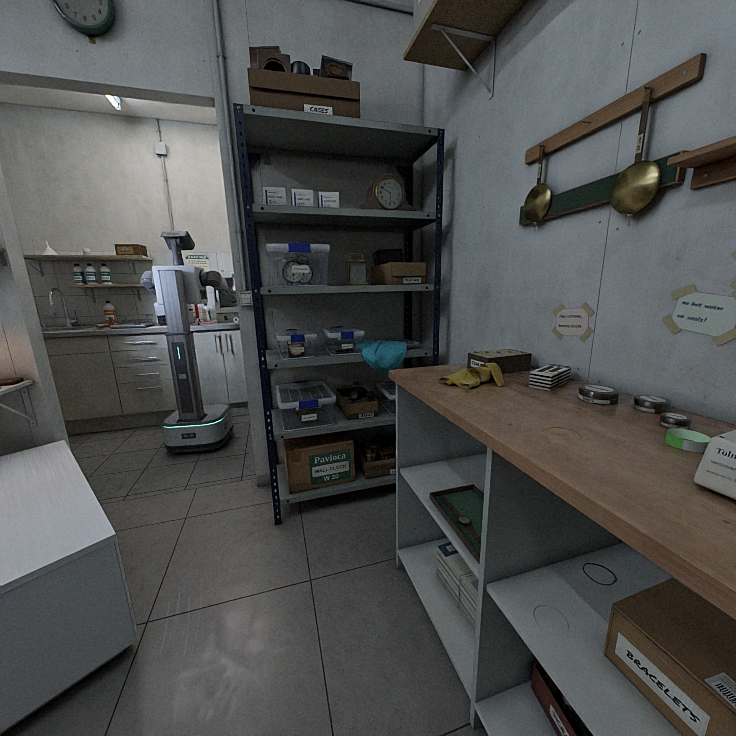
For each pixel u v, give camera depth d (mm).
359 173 1830
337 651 1093
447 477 1237
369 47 1714
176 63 1508
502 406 825
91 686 1011
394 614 1214
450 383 1012
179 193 3171
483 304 1481
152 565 1462
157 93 1532
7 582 835
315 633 1153
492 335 1438
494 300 1406
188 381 2369
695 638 541
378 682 1004
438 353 1755
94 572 974
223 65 1541
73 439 2791
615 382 934
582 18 936
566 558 851
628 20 824
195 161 3153
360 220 1722
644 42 795
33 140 2802
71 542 967
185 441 2415
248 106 1290
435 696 966
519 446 614
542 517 793
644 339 851
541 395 902
